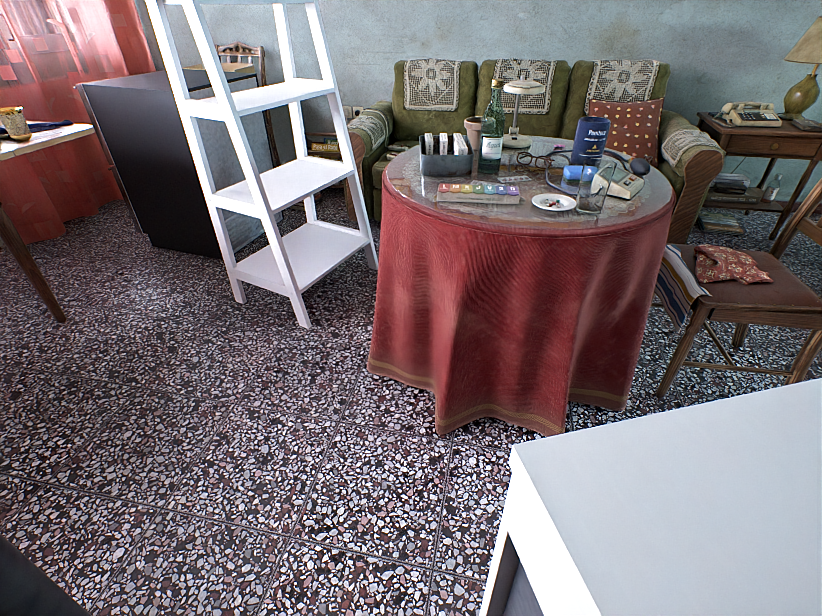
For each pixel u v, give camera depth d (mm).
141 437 1451
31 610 253
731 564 336
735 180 2629
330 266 2014
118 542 1173
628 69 2407
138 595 1070
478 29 2724
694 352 1789
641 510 370
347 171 2043
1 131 1703
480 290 1175
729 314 1333
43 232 2568
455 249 1138
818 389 484
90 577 1104
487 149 1329
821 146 2277
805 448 421
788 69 2526
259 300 2104
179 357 1772
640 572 331
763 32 2456
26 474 1342
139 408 1553
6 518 1231
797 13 2384
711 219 2778
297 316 1912
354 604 1050
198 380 1665
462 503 1257
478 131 1534
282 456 1387
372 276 2283
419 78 2631
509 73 2526
